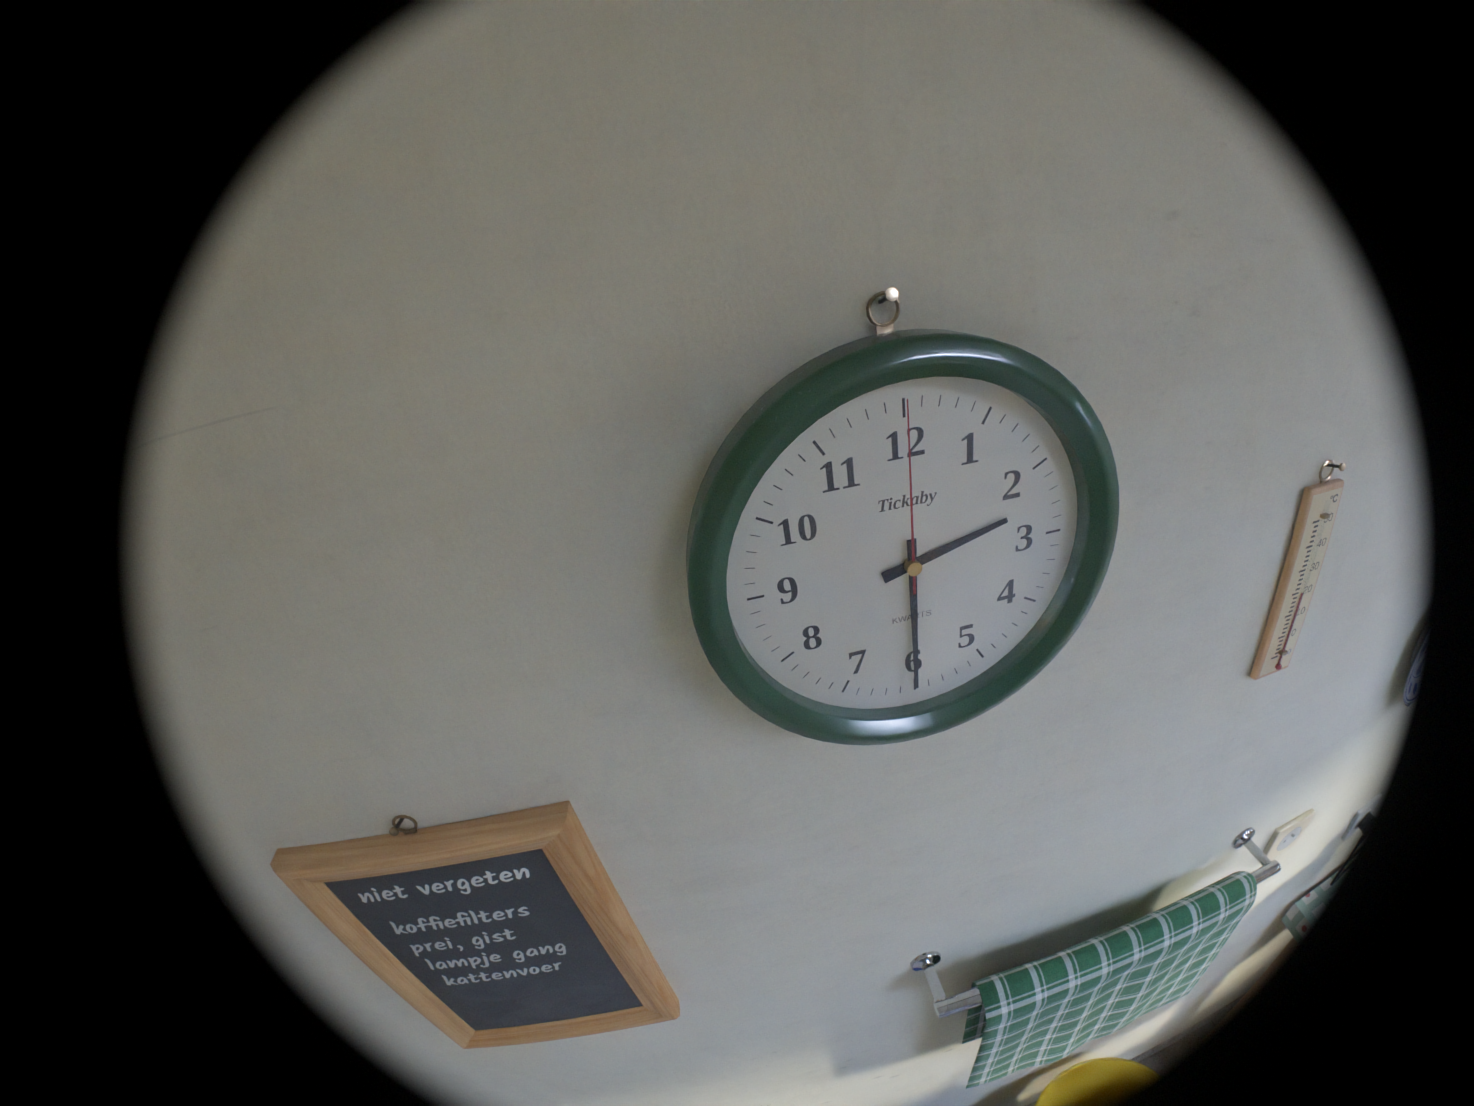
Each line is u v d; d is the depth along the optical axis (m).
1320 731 0.620
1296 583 0.468
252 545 0.301
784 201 0.281
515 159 0.250
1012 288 0.320
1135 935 0.607
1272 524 0.443
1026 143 0.286
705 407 0.319
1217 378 0.372
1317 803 0.721
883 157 0.279
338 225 0.245
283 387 0.271
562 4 0.224
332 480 0.296
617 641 0.374
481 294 0.273
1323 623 0.522
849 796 0.482
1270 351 0.370
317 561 0.313
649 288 0.287
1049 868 0.605
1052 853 0.591
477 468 0.310
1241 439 0.398
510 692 0.376
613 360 0.299
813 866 0.517
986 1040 0.617
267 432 0.278
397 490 0.306
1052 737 0.500
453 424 0.297
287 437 0.281
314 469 0.292
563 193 0.261
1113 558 0.423
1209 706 0.534
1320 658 0.548
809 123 0.266
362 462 0.296
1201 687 0.517
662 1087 0.703
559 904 0.461
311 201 0.237
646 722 0.408
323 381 0.274
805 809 0.479
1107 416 0.368
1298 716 0.588
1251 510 0.431
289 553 0.308
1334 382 0.394
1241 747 0.585
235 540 0.298
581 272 0.278
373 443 0.293
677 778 0.437
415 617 0.340
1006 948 0.677
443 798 0.406
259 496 0.291
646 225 0.274
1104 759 0.533
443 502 0.314
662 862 0.478
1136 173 0.302
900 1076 0.838
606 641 0.372
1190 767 0.576
